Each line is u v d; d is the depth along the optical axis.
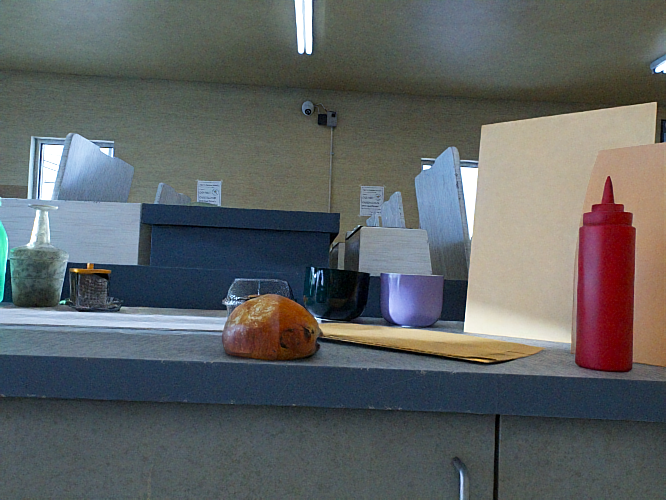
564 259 0.859
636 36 3.811
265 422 0.568
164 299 1.127
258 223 1.125
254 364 0.535
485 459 0.575
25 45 4.481
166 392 0.531
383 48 4.173
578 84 4.763
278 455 0.568
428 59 4.346
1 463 0.558
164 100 5.120
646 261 0.663
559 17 3.576
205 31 4.024
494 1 3.402
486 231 0.936
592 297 0.595
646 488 0.580
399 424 0.573
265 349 0.549
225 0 3.544
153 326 0.776
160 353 0.568
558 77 4.618
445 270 1.465
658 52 4.058
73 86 5.095
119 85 5.110
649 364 0.652
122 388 0.530
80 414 0.562
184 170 5.107
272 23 3.838
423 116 5.200
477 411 0.541
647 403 0.547
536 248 0.885
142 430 0.564
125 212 1.189
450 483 0.573
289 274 1.137
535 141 0.913
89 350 0.568
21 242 1.178
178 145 5.112
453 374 0.542
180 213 1.120
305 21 3.623
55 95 5.087
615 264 0.586
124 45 4.364
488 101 5.226
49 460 0.560
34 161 5.145
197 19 3.836
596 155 0.855
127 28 4.045
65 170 1.310
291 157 5.145
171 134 5.113
